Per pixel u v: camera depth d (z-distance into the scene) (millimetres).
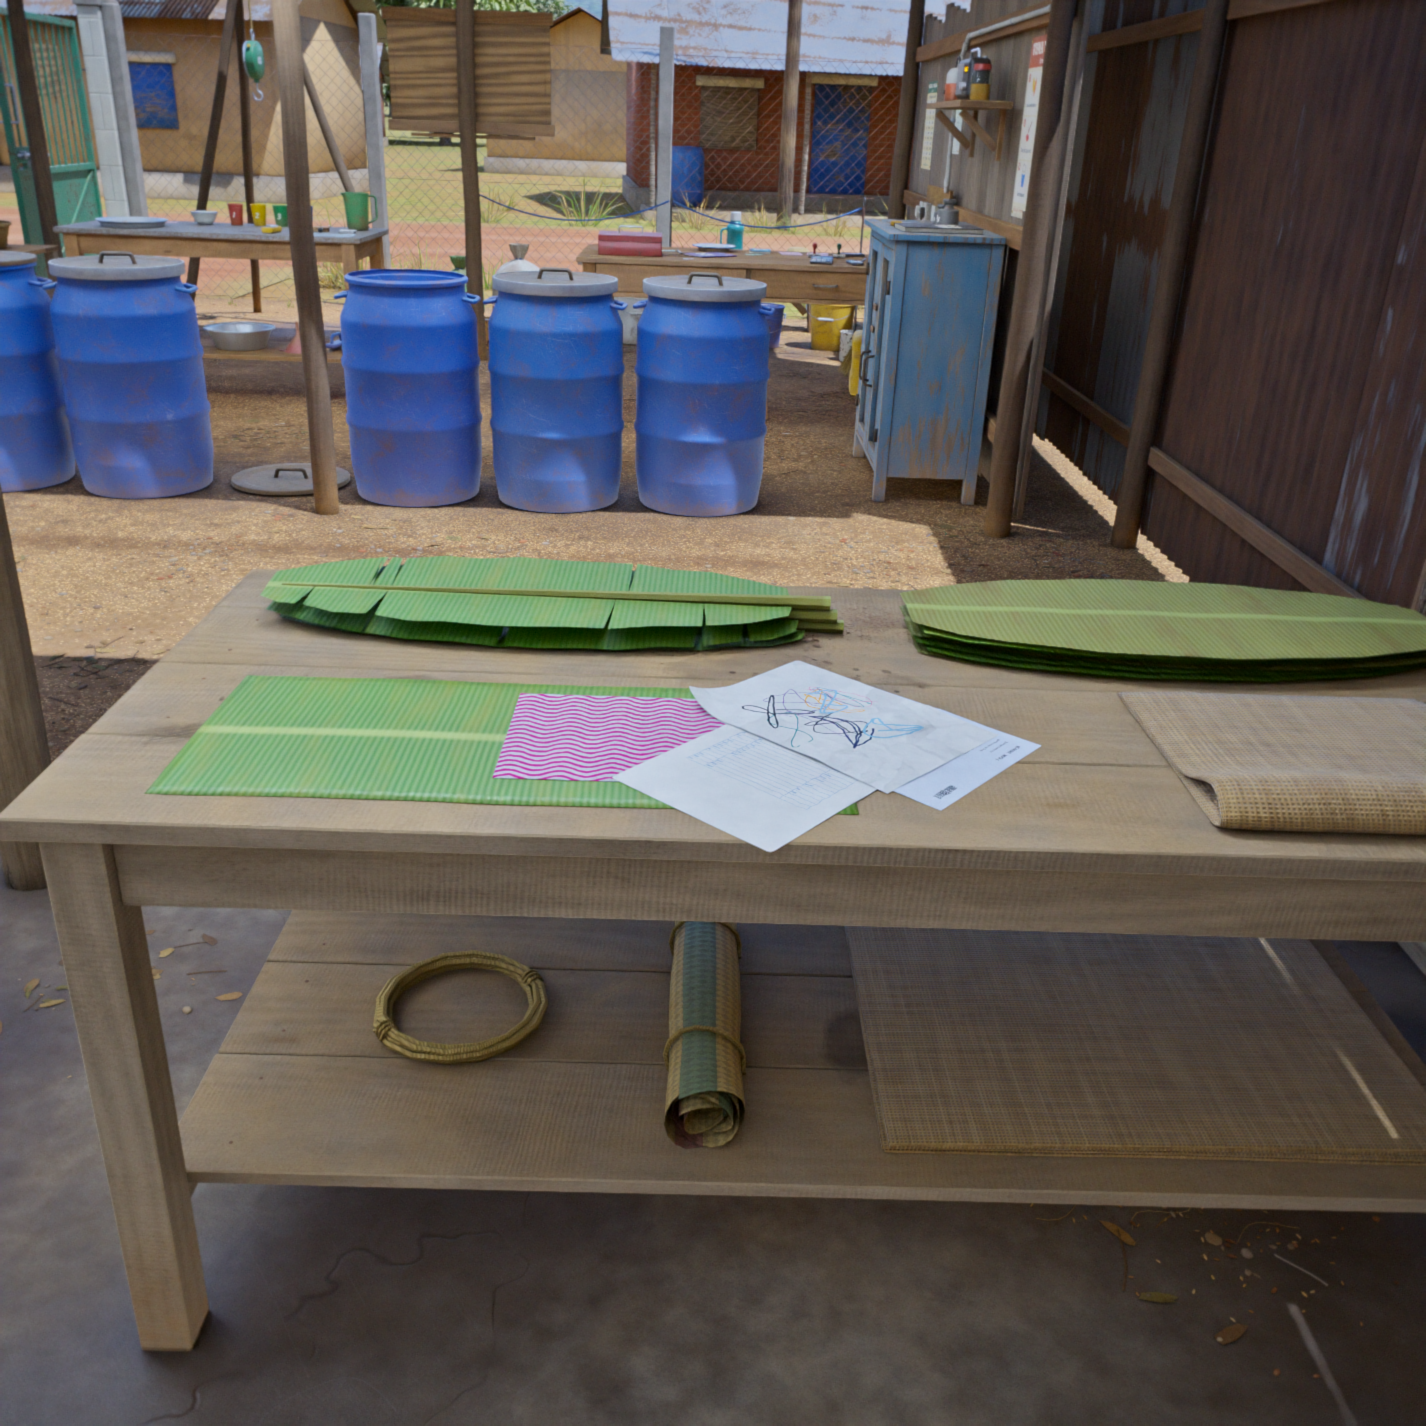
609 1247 1689
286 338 8285
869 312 5526
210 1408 1460
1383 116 3084
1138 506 4609
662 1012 1792
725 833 1242
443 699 1500
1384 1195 1526
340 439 5796
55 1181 1758
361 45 8926
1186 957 1916
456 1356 1532
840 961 1917
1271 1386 1534
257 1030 1727
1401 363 2997
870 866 1278
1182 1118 1601
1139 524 4662
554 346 4563
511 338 4590
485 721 1449
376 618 1694
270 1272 1633
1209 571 4077
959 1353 1560
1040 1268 1682
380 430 4701
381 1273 1638
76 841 1227
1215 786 1297
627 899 1293
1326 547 3314
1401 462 2963
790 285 6060
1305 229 3471
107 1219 1701
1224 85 4069
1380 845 1264
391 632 1663
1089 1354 1566
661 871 1280
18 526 4451
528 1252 1676
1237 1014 1796
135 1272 1474
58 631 3586
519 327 4562
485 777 1327
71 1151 1809
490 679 1562
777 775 1350
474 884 1286
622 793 1306
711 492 4803
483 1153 1536
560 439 4692
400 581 1754
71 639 3536
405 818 1246
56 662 3384
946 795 1327
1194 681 1636
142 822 1221
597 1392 1495
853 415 6686
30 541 4305
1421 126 2935
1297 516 3474
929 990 1820
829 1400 1497
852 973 1877
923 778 1360
